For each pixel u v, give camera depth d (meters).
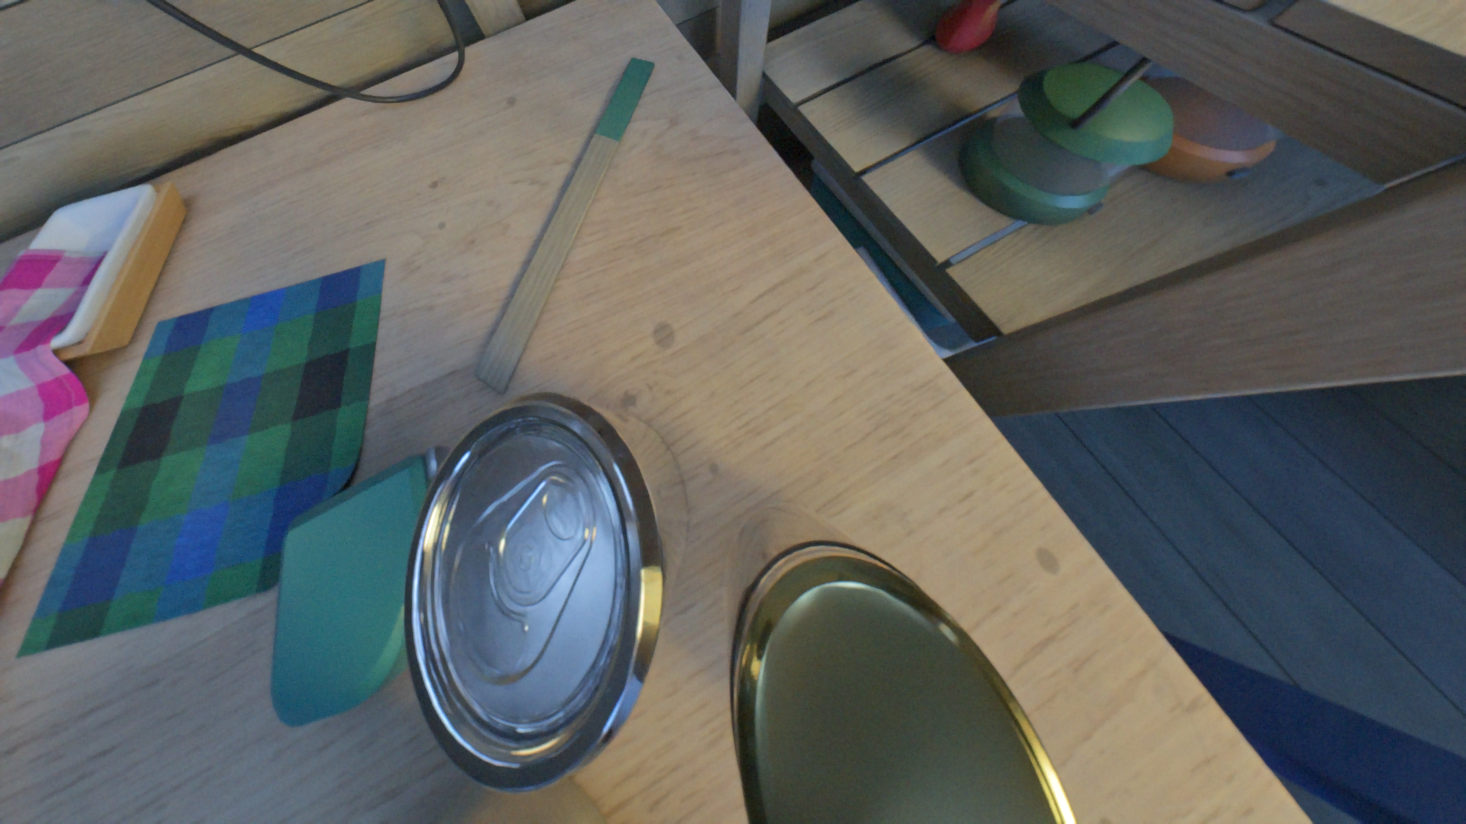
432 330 0.303
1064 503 0.744
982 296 0.440
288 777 0.195
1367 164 0.181
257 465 0.271
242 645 0.224
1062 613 0.185
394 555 0.209
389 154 0.408
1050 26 0.619
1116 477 0.751
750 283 0.285
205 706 0.213
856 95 0.608
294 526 0.223
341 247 0.356
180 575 0.245
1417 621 0.618
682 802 0.174
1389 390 0.755
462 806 0.167
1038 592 0.189
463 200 0.363
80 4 0.374
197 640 0.228
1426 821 0.220
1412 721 0.575
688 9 0.664
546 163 0.370
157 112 0.461
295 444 0.274
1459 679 0.586
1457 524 0.660
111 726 0.215
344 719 0.203
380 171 0.397
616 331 0.282
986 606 0.189
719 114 0.368
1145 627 0.179
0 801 0.207
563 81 0.424
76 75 0.409
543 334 0.288
